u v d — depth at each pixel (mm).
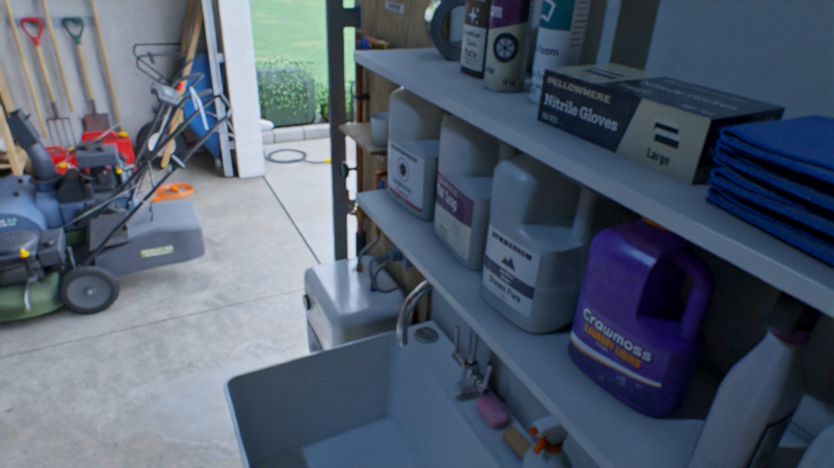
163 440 2211
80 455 2130
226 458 2150
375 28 1561
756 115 552
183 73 4256
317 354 1444
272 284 3233
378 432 1609
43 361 2575
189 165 4802
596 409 706
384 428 1623
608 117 623
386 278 1732
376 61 1030
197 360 2631
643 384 680
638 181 551
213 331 2827
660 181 554
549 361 783
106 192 3479
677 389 675
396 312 1613
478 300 910
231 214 4008
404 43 1416
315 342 1764
